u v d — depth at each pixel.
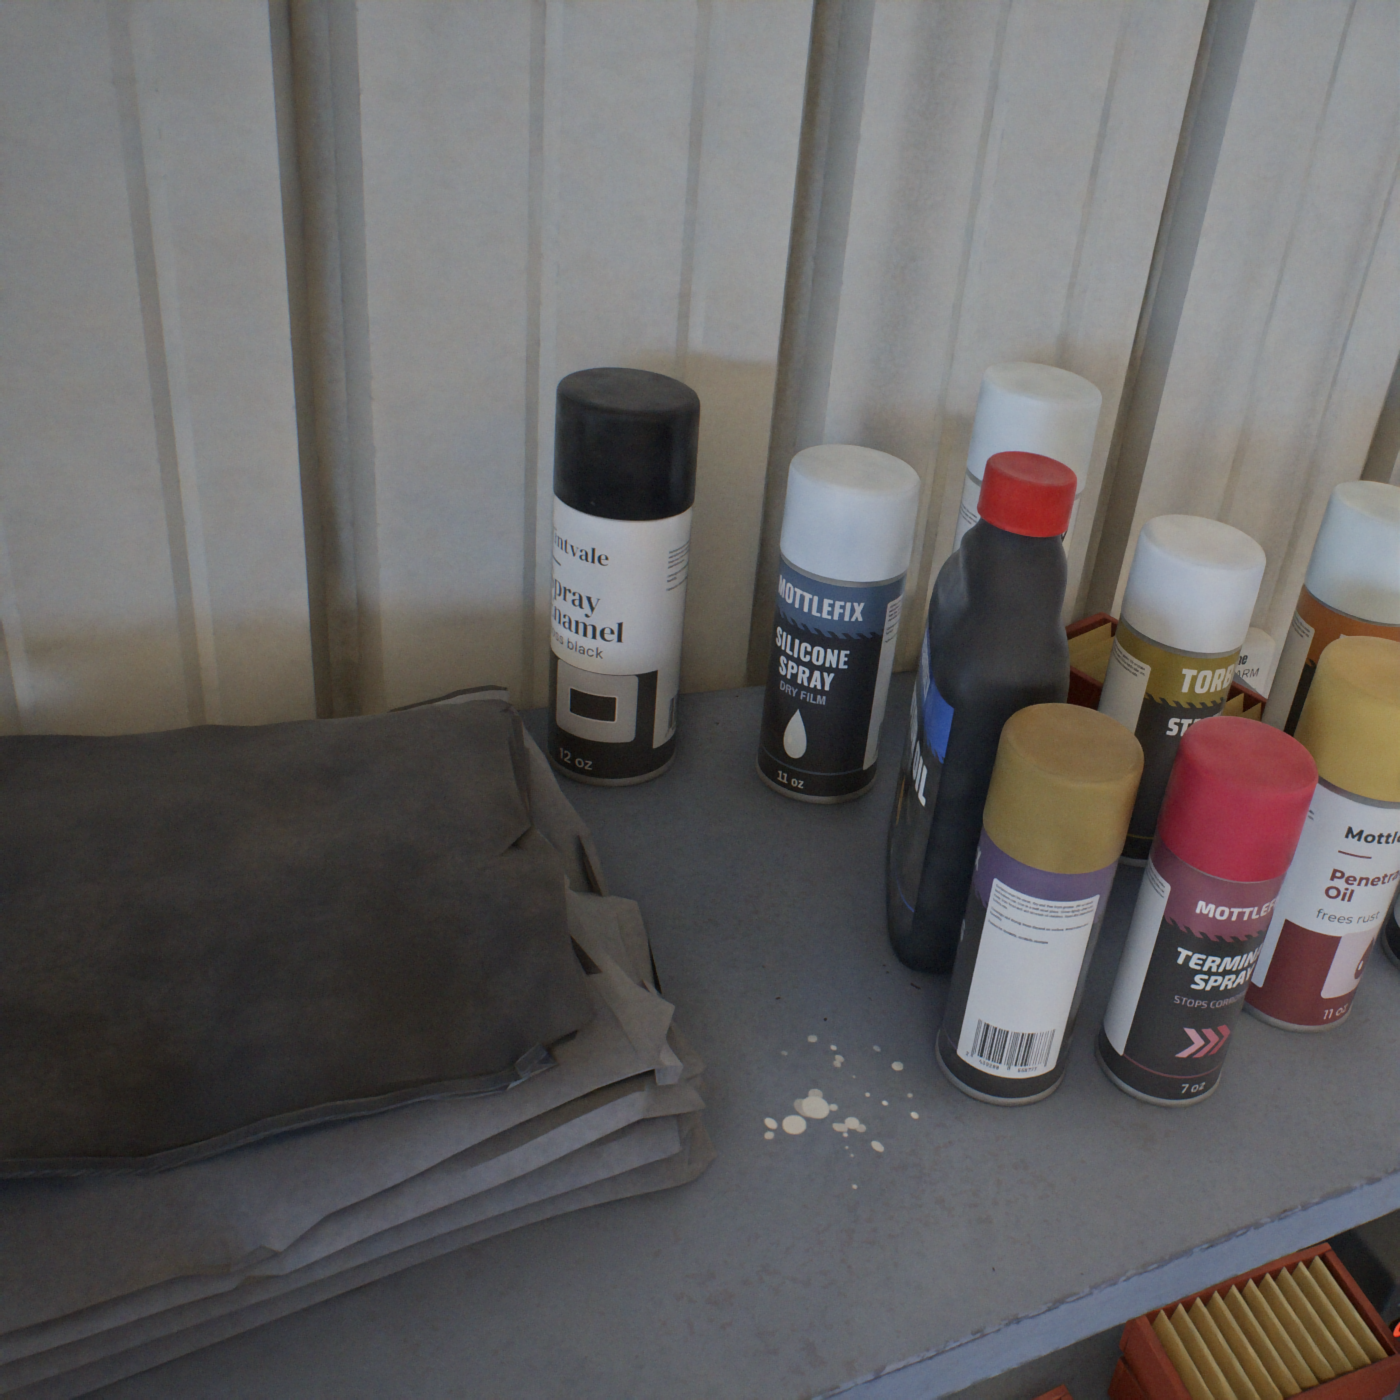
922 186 0.719
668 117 0.639
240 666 0.666
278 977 0.438
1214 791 0.505
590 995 0.490
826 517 0.637
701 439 0.727
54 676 0.627
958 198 0.732
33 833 0.470
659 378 0.644
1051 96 0.730
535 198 0.630
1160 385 0.867
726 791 0.705
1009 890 0.510
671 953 0.594
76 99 0.529
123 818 0.483
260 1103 0.397
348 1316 0.427
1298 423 0.940
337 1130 0.424
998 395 0.687
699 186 0.665
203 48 0.541
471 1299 0.439
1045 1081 0.558
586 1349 0.432
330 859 0.483
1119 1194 0.528
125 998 0.421
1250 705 0.844
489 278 0.635
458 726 0.565
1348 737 0.563
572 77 0.611
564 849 0.582
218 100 0.551
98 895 0.448
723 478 0.745
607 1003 0.487
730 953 0.601
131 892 0.452
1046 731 0.506
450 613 0.706
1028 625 0.549
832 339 0.738
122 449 0.595
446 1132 0.428
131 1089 0.402
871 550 0.648
